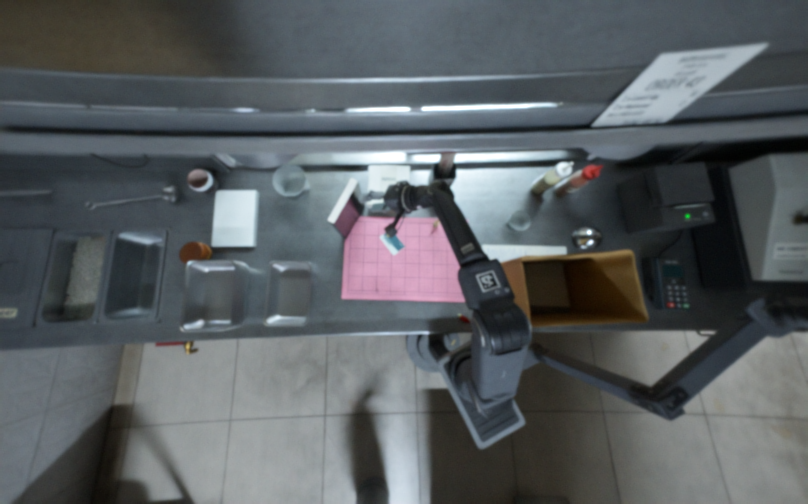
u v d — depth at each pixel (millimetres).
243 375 1684
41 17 219
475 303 386
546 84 223
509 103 243
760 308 454
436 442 1623
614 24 220
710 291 880
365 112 247
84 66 213
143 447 1624
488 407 554
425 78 214
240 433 1632
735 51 207
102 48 215
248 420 1643
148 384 1678
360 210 881
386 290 875
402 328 859
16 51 214
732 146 878
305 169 948
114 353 1666
